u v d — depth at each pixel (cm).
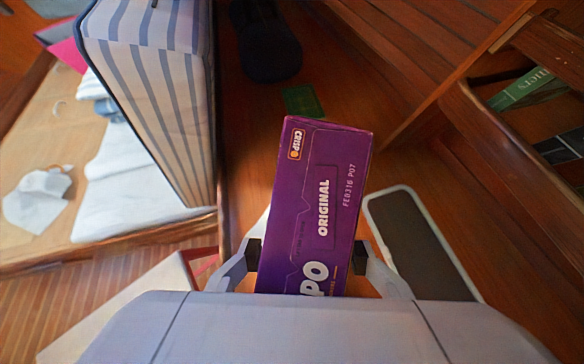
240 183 50.9
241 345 7.4
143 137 26.6
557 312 36.6
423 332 7.6
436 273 39.7
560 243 20.7
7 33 146.1
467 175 48.5
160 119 23.9
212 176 46.6
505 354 6.9
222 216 43.0
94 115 114.7
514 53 25.8
